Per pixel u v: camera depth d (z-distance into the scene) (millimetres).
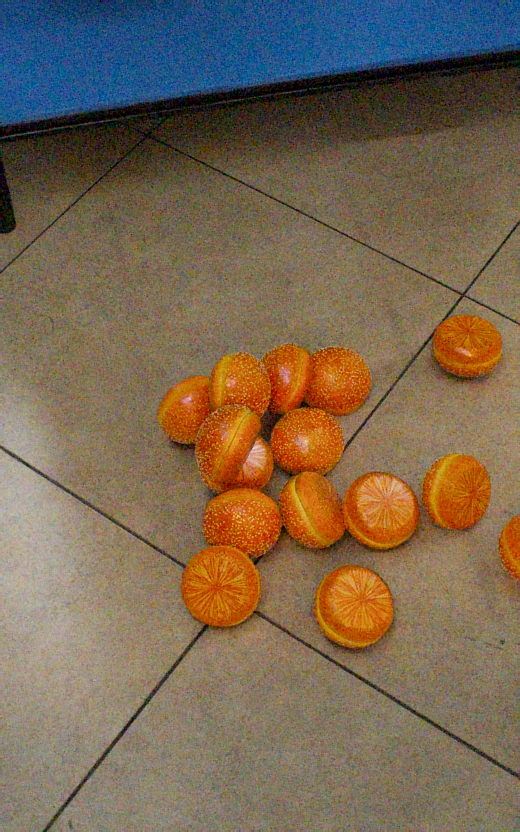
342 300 1815
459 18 1835
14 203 1922
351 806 1393
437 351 1699
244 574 1472
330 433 1612
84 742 1433
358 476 1644
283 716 1454
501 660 1496
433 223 1905
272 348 1666
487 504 1581
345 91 2075
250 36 1804
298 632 1516
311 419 1614
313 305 1809
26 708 1456
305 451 1598
